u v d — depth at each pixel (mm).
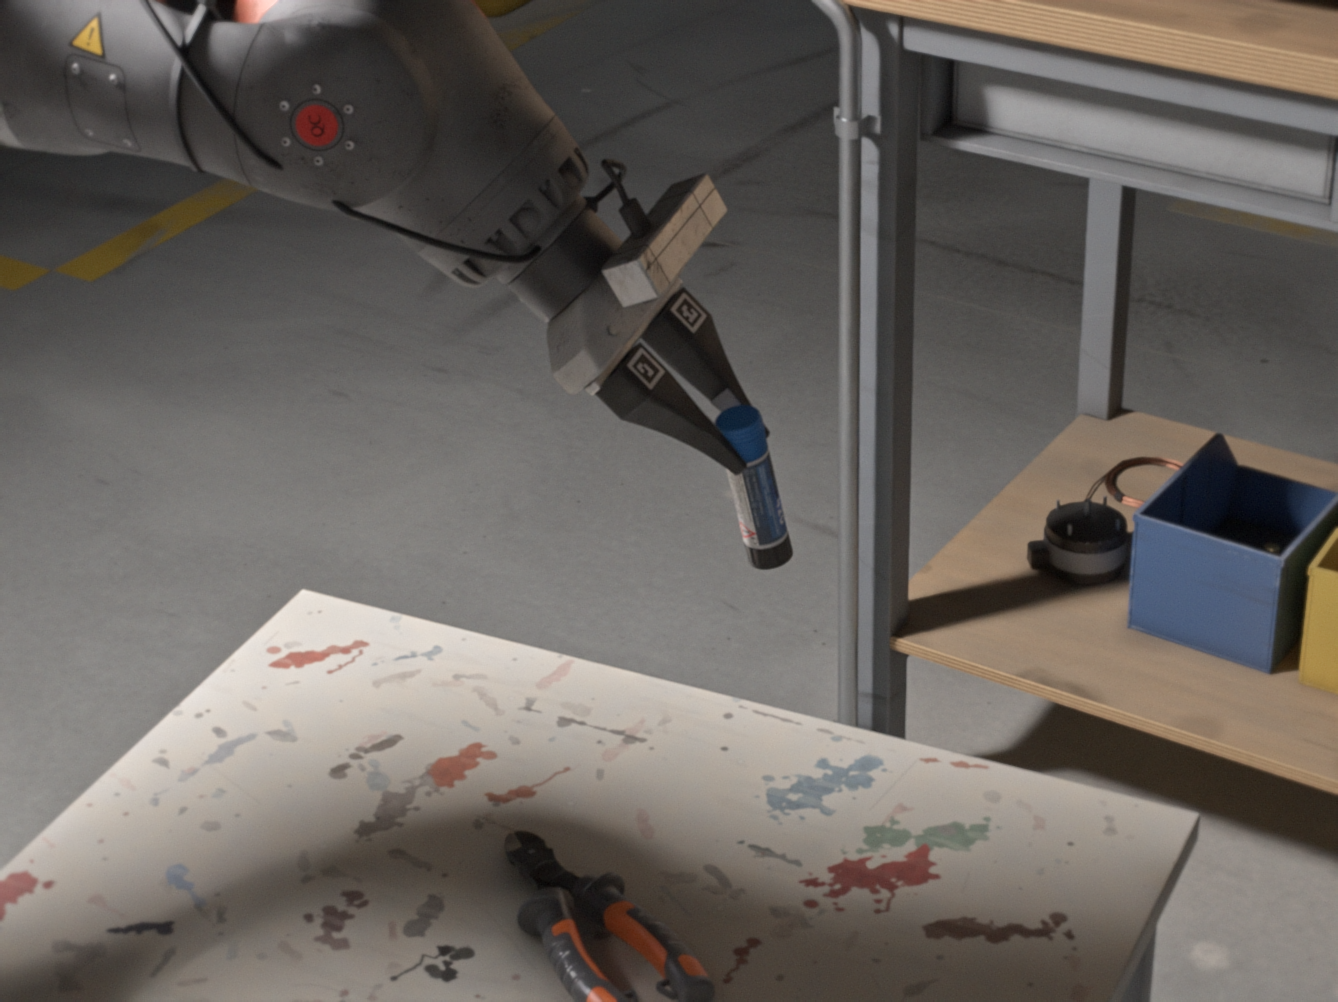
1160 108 2220
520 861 1473
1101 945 1413
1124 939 1417
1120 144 2257
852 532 2487
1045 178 4011
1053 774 2727
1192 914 2530
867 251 2373
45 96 1350
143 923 1454
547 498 3238
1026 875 1466
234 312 3705
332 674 1656
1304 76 2027
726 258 3805
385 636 1692
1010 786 1536
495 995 1394
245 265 3835
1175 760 2741
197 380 3533
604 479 3274
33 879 1490
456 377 3517
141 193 4068
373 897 1467
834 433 3355
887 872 1472
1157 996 2432
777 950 1418
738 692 2871
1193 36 2065
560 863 1487
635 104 4313
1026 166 4051
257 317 3689
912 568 3075
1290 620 2503
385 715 1617
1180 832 1494
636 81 4399
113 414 3458
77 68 1329
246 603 3055
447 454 3340
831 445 3329
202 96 1301
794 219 3912
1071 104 2266
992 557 2690
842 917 1440
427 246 1368
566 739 1589
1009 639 2561
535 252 1364
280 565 3124
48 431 3424
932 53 2246
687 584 3061
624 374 1373
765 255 3809
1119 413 2939
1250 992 2433
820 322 3622
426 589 3069
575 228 1375
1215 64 2064
